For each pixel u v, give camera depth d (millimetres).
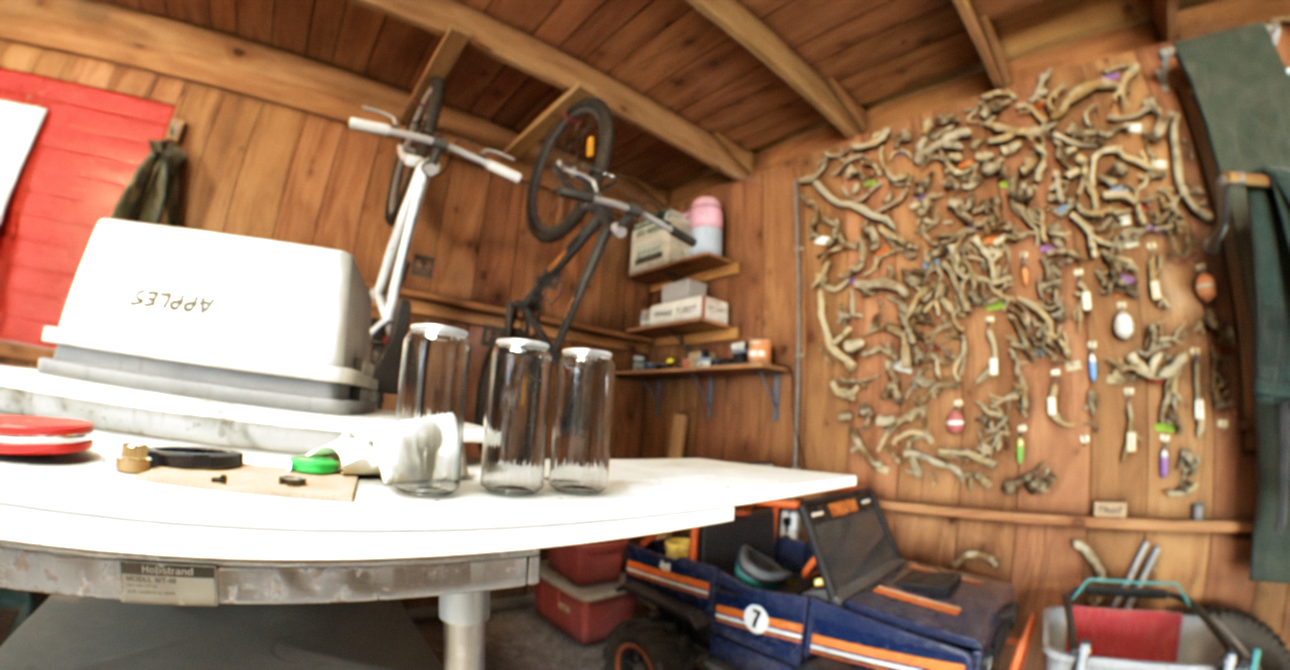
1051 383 1400
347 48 1856
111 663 279
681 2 1661
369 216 2095
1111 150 1239
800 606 1229
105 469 246
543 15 1753
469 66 2069
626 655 1587
